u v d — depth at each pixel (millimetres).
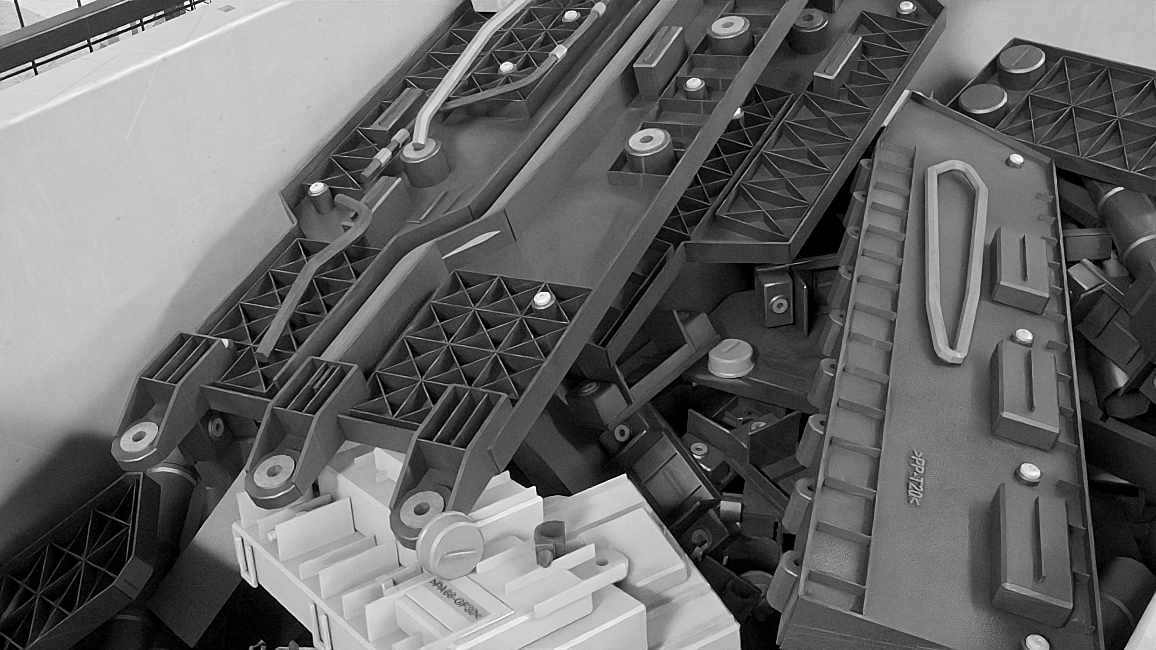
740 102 928
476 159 961
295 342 833
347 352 781
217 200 988
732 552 941
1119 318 973
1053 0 1221
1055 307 850
